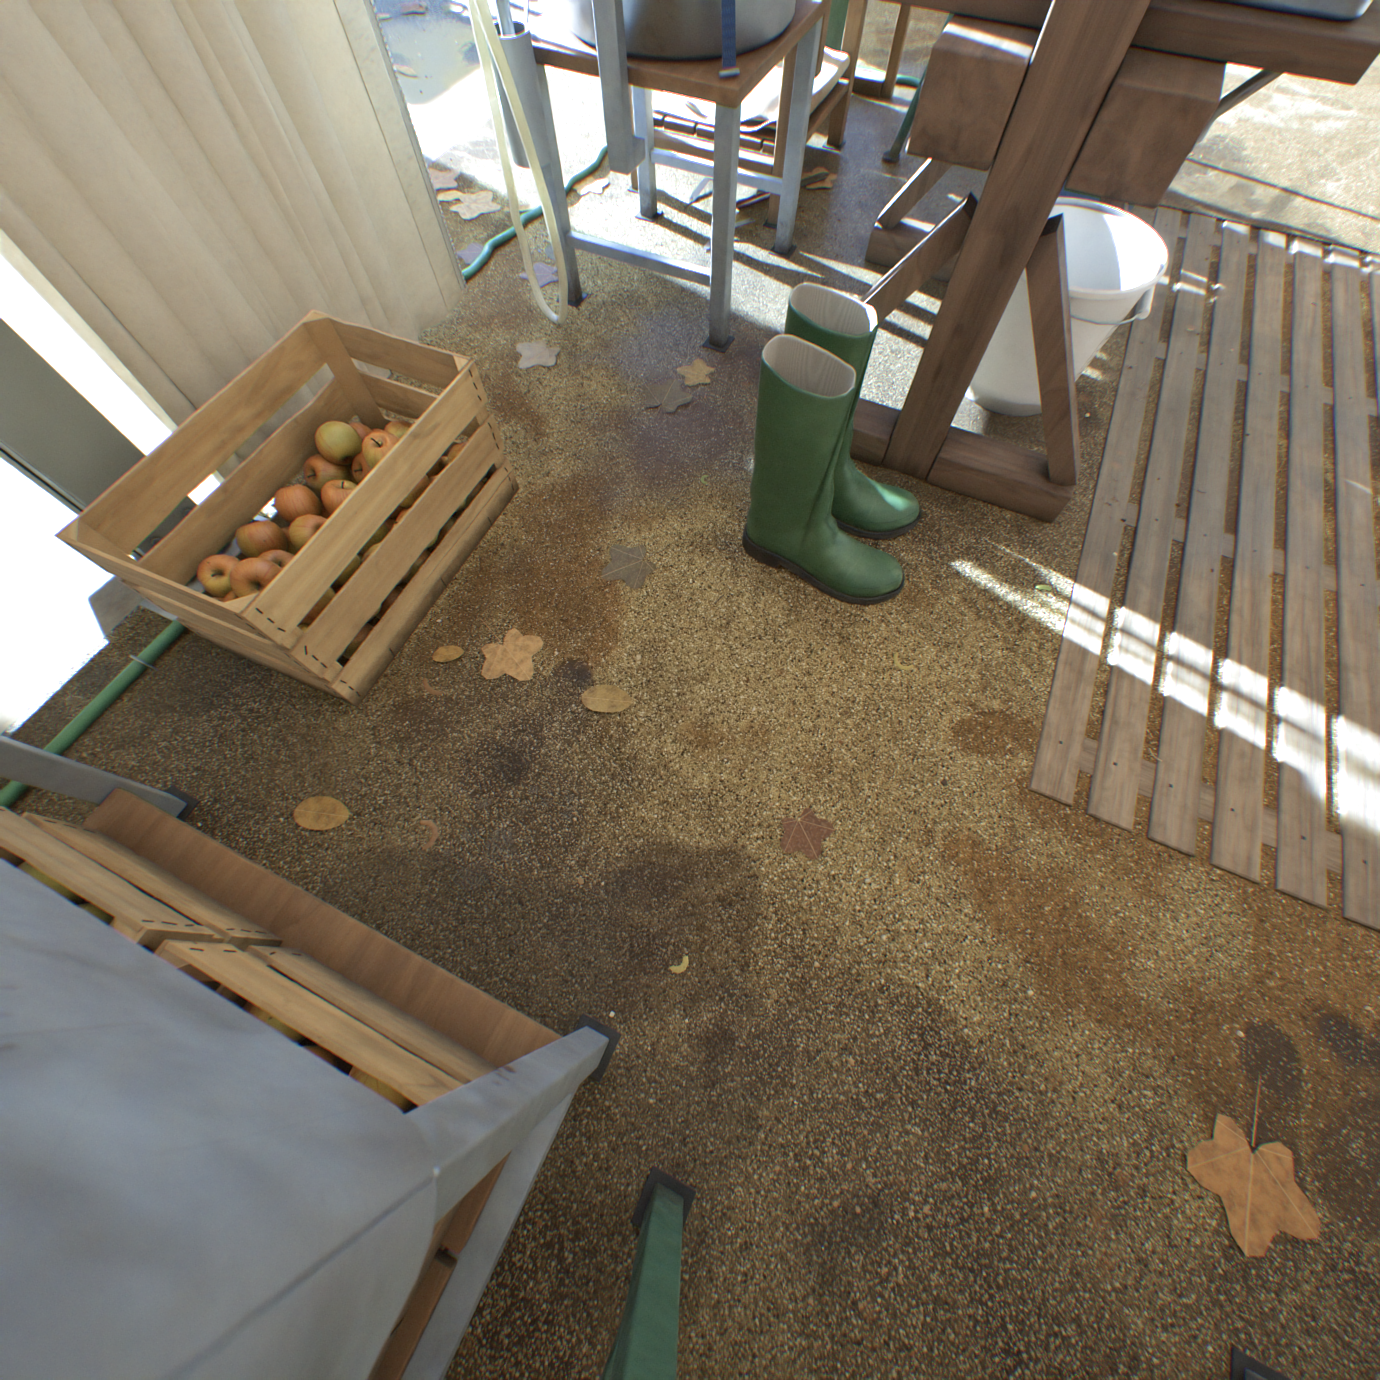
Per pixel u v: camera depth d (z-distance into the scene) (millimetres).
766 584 1048
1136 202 705
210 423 865
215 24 790
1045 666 979
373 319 1168
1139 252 1089
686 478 1158
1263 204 1613
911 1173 684
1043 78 659
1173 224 1566
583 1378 609
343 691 895
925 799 879
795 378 821
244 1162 166
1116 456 1192
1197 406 1268
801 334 811
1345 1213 671
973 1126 704
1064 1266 650
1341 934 800
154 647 958
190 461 858
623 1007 757
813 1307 634
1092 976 776
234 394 881
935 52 675
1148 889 825
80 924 260
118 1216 129
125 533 814
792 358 796
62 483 820
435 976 664
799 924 802
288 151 916
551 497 1134
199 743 910
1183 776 897
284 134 907
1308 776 899
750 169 1463
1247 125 1811
